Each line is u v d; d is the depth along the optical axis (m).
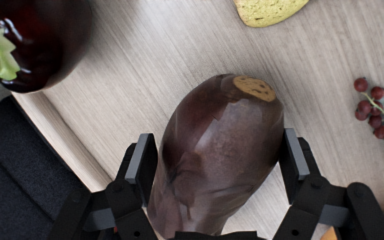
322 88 0.145
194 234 0.095
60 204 0.754
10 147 0.680
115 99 0.199
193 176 0.131
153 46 0.165
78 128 0.233
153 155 0.150
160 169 0.164
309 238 0.080
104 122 0.217
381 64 0.125
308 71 0.142
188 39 0.156
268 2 0.118
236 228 0.239
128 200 0.109
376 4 0.111
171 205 0.158
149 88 0.184
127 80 0.186
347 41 0.126
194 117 0.125
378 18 0.114
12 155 0.679
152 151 0.149
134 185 0.122
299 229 0.084
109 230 0.861
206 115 0.119
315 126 0.159
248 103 0.113
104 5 0.159
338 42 0.128
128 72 0.182
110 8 0.159
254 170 0.124
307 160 0.124
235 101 0.113
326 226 0.203
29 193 0.691
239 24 0.141
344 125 0.152
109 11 0.161
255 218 0.223
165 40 0.160
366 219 0.087
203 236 0.094
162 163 0.158
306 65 0.141
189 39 0.155
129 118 0.205
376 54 0.124
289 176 0.125
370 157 0.157
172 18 0.151
